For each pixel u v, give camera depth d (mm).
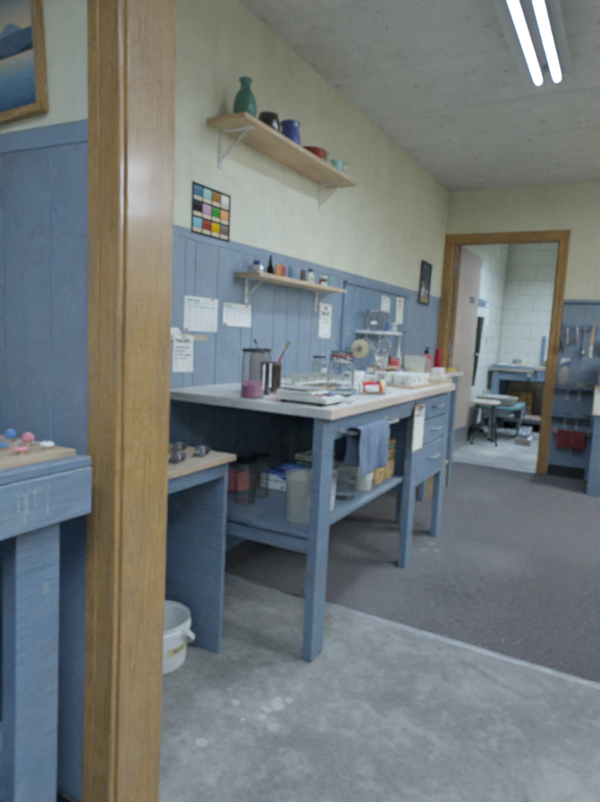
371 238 3929
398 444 2970
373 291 4005
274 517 2163
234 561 2830
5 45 1213
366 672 2007
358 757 1608
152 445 1225
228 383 2641
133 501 1193
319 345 3415
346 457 2108
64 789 1324
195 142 2309
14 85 1211
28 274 1251
